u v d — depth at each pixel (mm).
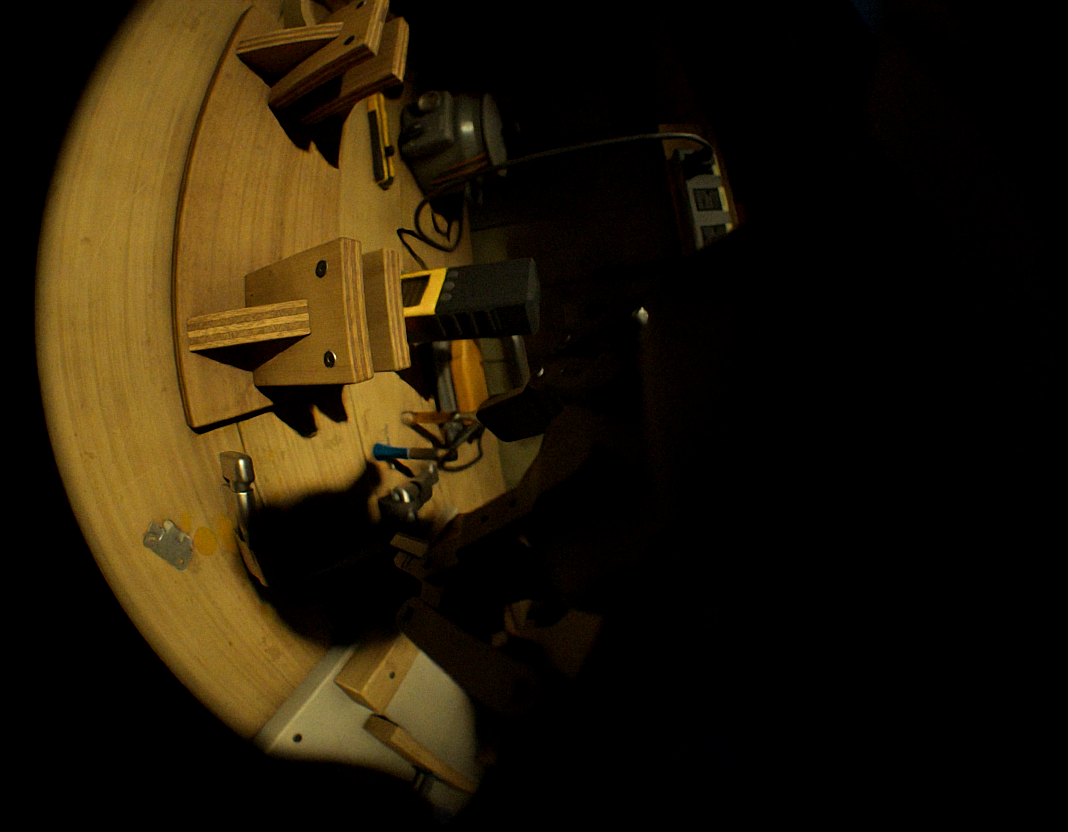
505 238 726
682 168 389
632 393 85
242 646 70
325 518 210
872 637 875
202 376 117
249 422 162
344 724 83
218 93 106
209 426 125
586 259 709
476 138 434
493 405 155
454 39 614
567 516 67
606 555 51
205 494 105
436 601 69
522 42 707
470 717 228
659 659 713
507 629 399
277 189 187
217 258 134
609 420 86
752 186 661
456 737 177
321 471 224
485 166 470
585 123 694
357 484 267
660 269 684
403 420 371
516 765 278
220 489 119
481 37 720
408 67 342
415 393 417
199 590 67
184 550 68
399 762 88
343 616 175
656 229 691
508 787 231
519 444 737
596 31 677
